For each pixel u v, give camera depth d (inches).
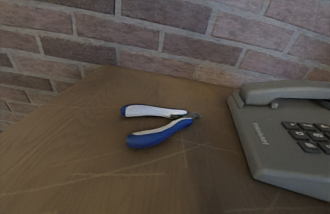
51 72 14.43
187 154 5.57
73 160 4.41
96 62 13.56
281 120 6.96
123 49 12.82
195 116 7.40
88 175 4.10
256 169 4.91
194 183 4.53
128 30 11.76
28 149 4.39
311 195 4.56
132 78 11.44
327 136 5.48
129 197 3.81
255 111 8.00
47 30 11.86
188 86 12.29
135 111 6.65
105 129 5.90
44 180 3.71
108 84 9.66
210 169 5.13
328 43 11.60
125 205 3.61
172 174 4.68
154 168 4.75
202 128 7.28
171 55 13.02
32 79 14.97
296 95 7.41
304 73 13.39
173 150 5.61
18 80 15.09
